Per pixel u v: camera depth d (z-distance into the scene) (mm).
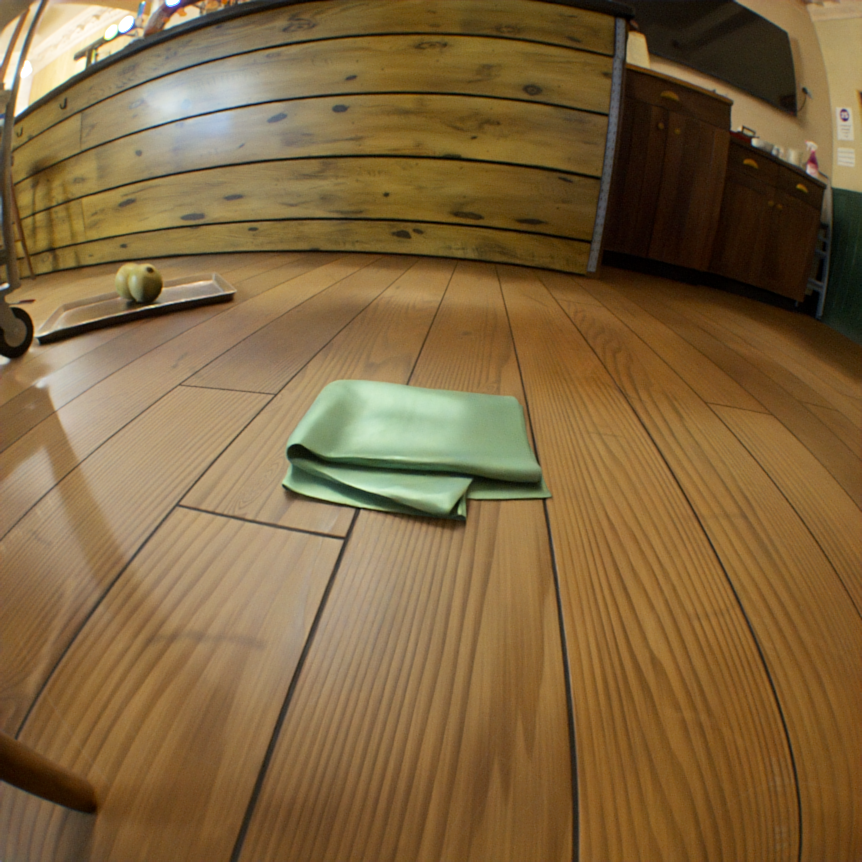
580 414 444
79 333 640
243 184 1371
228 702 164
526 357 588
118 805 102
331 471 307
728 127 1367
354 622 213
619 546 272
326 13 979
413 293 907
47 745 111
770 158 1466
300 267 1193
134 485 291
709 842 97
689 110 1379
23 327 530
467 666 194
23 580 191
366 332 640
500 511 300
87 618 184
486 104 1139
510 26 962
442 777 144
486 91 1114
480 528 284
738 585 236
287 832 116
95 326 652
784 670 172
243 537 259
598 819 122
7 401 398
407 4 948
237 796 125
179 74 1107
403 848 115
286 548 255
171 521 263
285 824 119
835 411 555
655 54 1539
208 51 1055
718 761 135
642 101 1417
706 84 1581
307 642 199
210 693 166
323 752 150
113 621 187
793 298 1868
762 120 1588
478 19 961
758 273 1855
